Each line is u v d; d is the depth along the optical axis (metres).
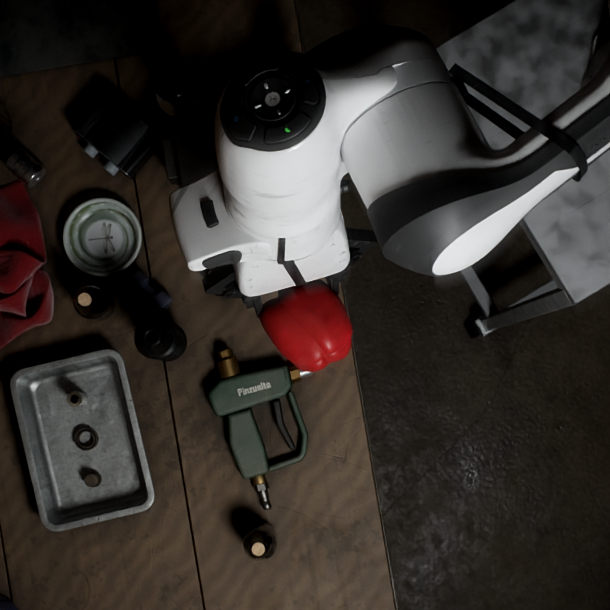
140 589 1.474
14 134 1.488
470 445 2.378
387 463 2.377
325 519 1.477
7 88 1.490
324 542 1.476
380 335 2.383
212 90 1.490
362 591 1.474
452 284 2.386
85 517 1.442
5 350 1.481
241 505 1.477
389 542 2.373
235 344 1.482
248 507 1.477
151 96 1.490
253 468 1.451
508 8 1.535
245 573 1.475
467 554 2.372
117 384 1.477
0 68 1.486
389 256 0.833
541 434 2.379
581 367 2.382
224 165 0.819
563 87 1.532
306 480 1.478
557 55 1.533
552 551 2.373
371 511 1.477
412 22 2.399
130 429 1.474
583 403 2.380
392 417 2.379
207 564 1.475
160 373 1.481
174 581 1.474
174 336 1.329
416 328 2.384
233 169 0.810
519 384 2.381
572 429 2.379
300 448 1.464
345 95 0.792
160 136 1.453
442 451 2.377
